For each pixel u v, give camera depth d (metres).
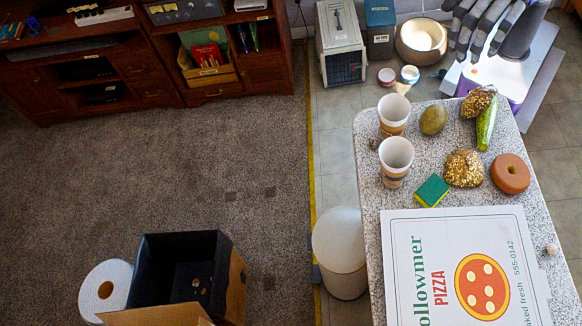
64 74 2.115
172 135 2.275
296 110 2.276
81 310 1.501
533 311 0.739
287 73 2.163
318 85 2.350
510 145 0.969
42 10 1.924
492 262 0.790
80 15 1.833
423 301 0.766
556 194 1.887
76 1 1.930
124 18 1.853
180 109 2.361
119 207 2.069
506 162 0.903
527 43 1.857
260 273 1.831
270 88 2.264
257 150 2.165
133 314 1.195
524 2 0.751
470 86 1.937
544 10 1.705
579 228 1.797
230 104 2.343
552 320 0.770
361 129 1.029
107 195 2.117
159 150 2.230
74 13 1.813
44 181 2.195
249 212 1.985
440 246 0.816
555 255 0.830
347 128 2.179
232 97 2.374
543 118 2.104
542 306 0.742
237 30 2.084
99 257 1.938
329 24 2.169
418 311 0.758
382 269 0.849
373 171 0.966
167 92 2.217
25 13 1.957
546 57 2.081
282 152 2.145
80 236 2.008
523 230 0.816
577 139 2.024
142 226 2.001
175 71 2.143
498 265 0.786
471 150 0.941
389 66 2.375
